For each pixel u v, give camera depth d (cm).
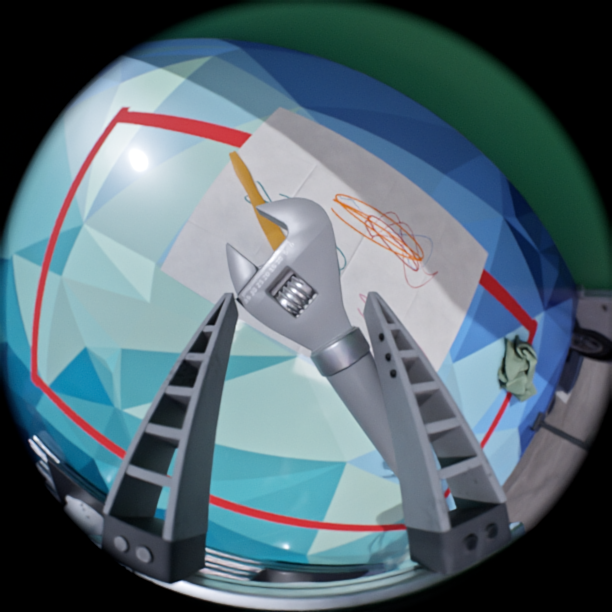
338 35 17.7
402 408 5.7
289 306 9.2
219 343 7.3
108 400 24.3
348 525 30.8
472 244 28.9
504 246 30.0
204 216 24.4
